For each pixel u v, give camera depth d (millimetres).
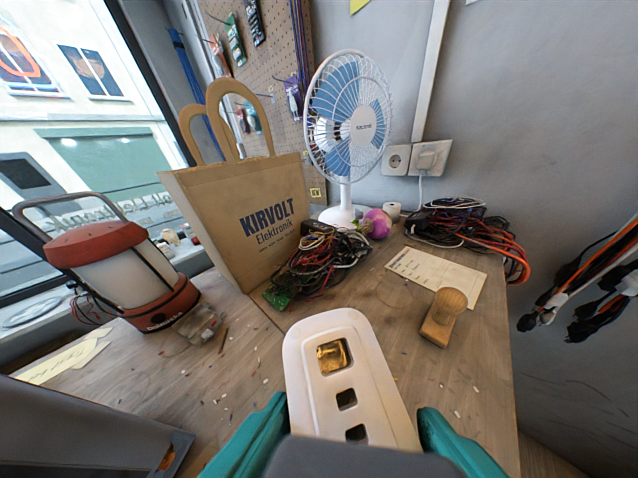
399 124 469
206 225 232
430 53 358
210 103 200
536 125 323
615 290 330
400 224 489
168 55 1004
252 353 224
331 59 308
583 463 584
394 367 191
